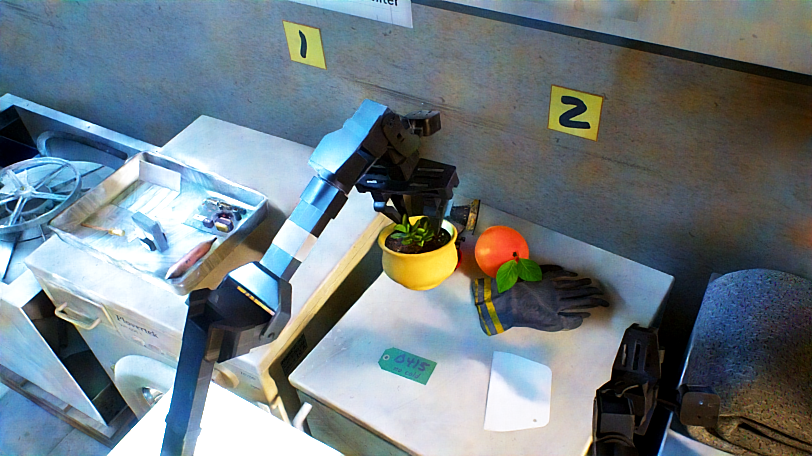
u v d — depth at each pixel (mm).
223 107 1816
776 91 1071
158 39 1762
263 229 1422
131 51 1856
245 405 1173
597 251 1335
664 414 1415
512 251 1231
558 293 1246
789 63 1034
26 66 2196
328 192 852
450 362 1172
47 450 2039
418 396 1128
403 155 898
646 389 876
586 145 1317
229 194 1481
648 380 911
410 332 1221
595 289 1241
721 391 992
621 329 1201
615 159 1305
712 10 1038
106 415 1930
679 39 1092
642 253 1427
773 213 1214
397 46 1387
